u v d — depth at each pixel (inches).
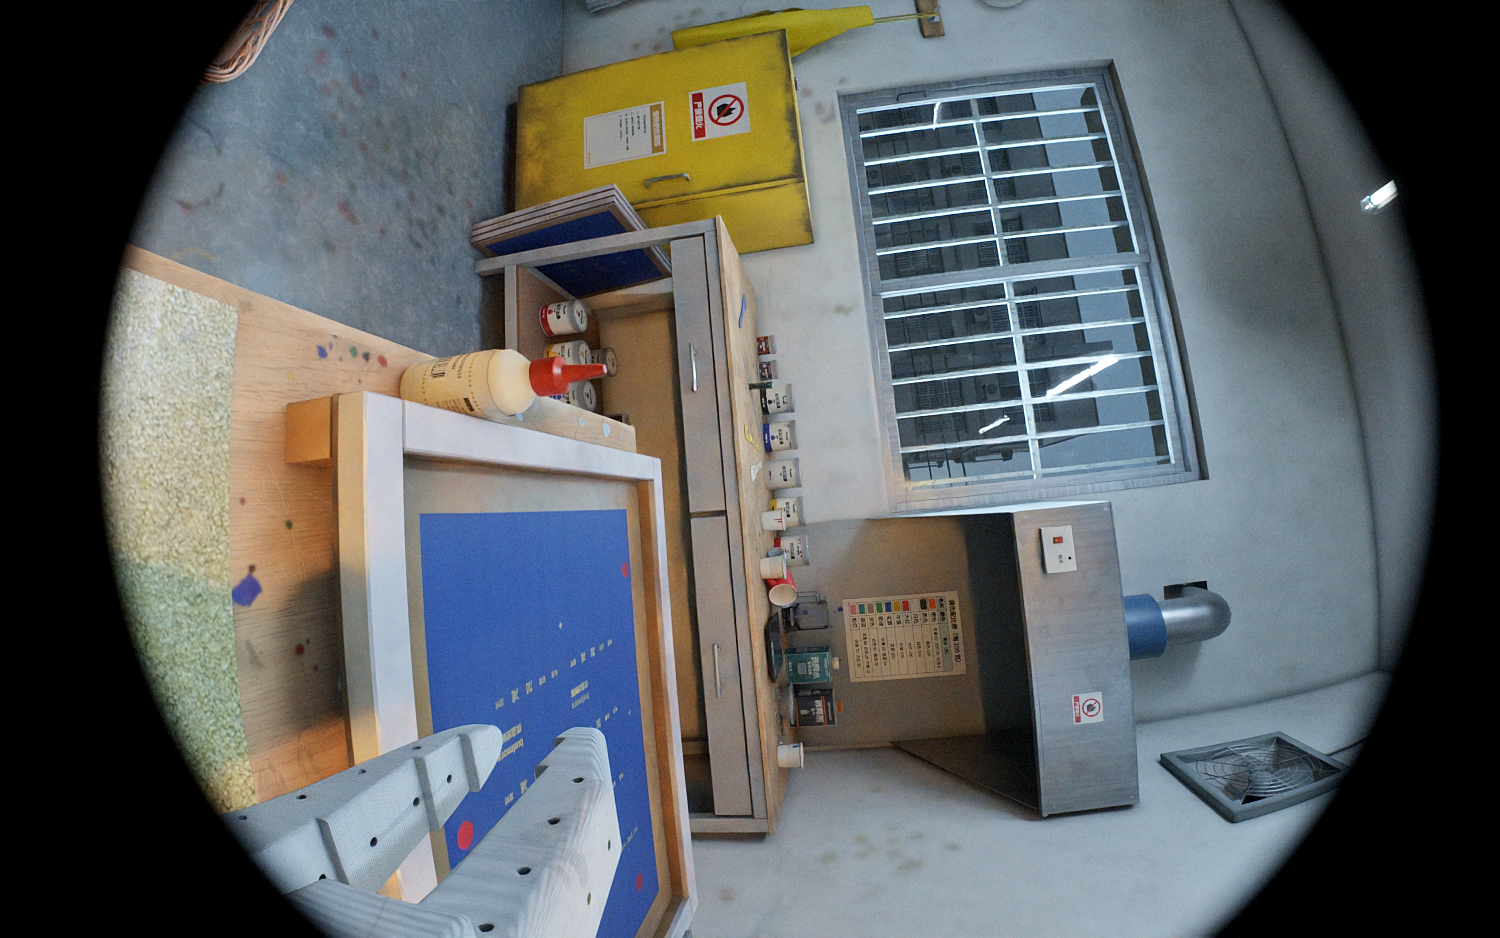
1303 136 78.53
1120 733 56.36
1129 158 88.28
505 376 15.39
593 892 2.71
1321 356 78.69
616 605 25.68
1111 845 49.86
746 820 59.28
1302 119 77.64
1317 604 74.82
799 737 82.90
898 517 78.46
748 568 62.22
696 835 61.63
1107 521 59.13
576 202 69.63
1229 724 70.02
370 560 11.32
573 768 3.34
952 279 90.38
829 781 72.43
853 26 92.29
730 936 44.32
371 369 14.75
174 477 9.16
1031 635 58.46
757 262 92.77
